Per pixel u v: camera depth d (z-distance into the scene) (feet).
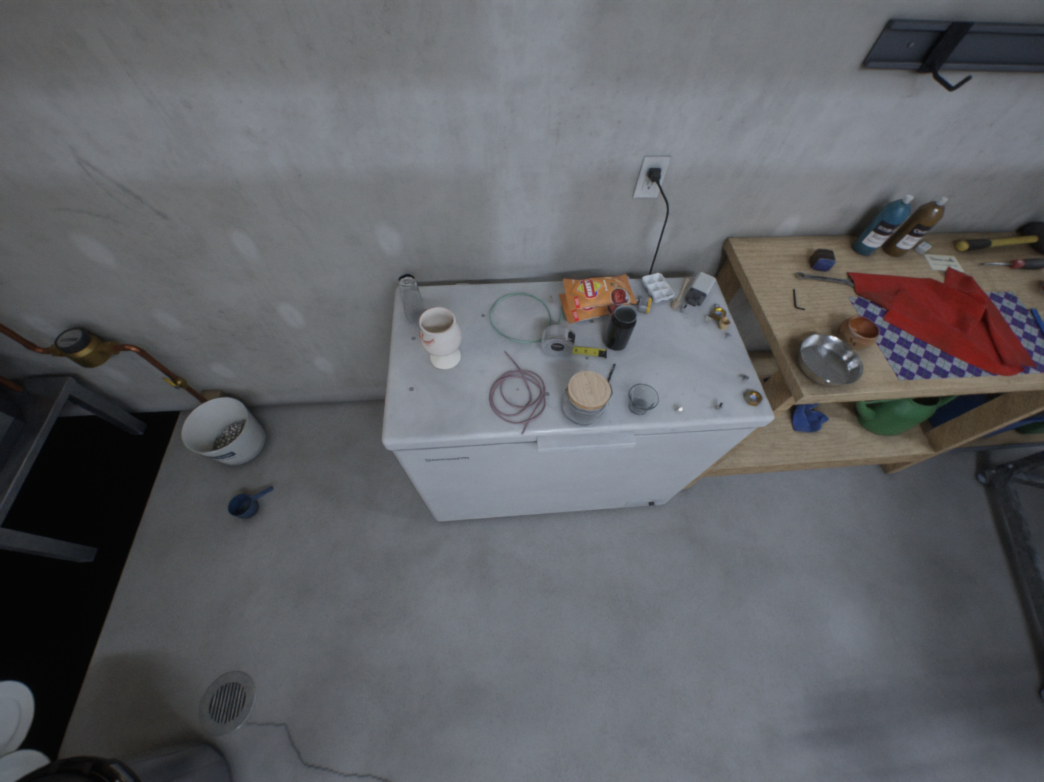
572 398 3.032
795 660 4.949
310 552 5.347
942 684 4.875
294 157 3.210
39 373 5.222
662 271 4.608
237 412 5.966
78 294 4.183
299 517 5.560
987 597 5.378
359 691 4.640
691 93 3.052
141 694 4.543
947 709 4.753
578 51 2.770
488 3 2.517
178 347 5.023
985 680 4.910
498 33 2.650
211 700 4.550
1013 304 3.931
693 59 2.864
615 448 3.705
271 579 5.171
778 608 5.226
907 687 4.849
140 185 3.289
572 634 5.001
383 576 5.240
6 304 4.211
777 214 4.063
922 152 3.608
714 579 5.371
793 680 4.846
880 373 3.463
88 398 5.245
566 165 3.455
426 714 4.561
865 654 5.005
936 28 2.755
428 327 3.388
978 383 3.451
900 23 2.717
